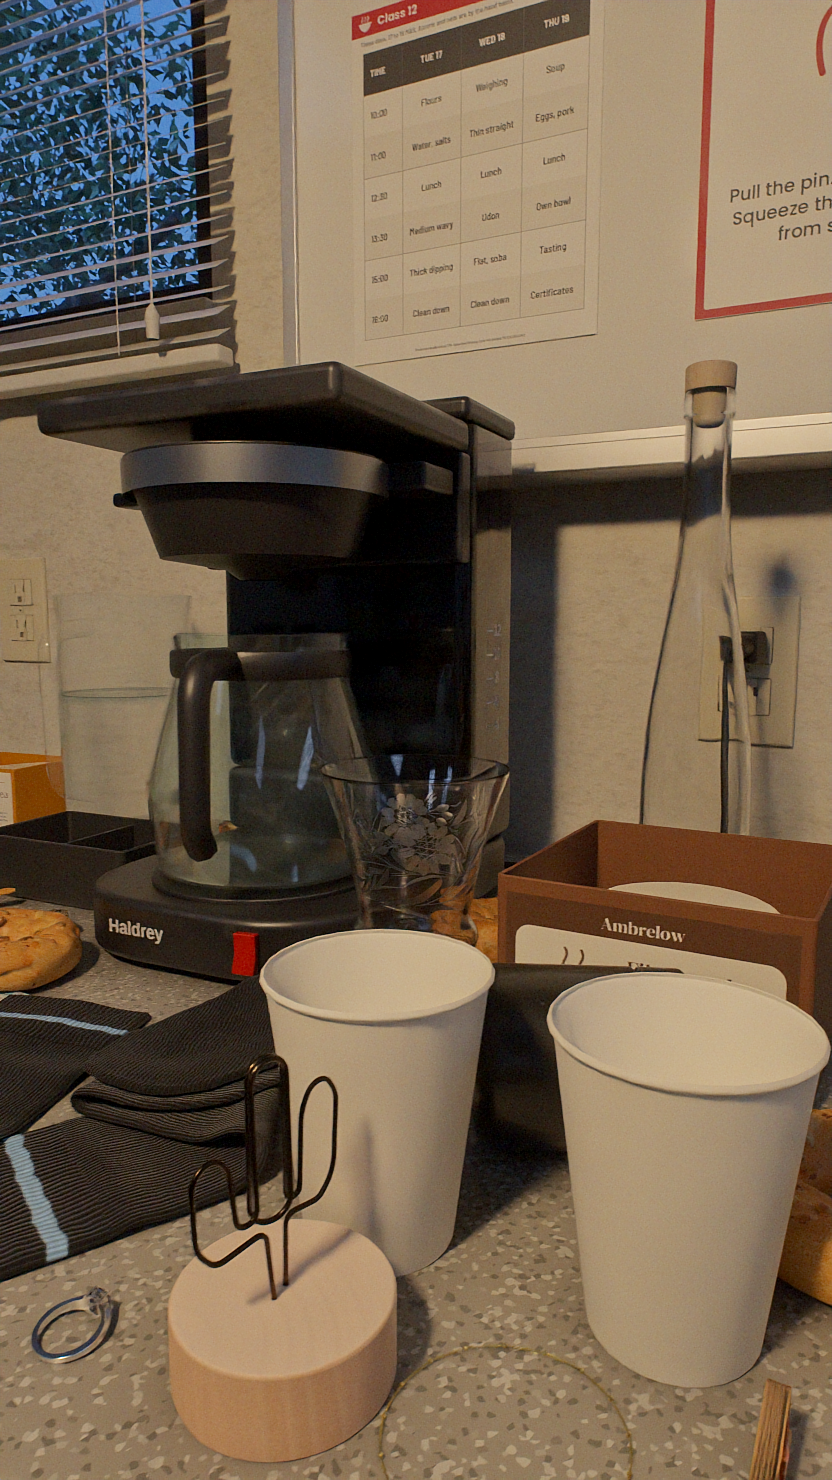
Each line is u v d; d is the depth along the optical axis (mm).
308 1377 223
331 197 819
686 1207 233
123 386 956
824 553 695
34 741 1071
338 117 807
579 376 745
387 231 798
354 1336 234
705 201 688
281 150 829
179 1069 395
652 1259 240
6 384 968
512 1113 331
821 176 655
